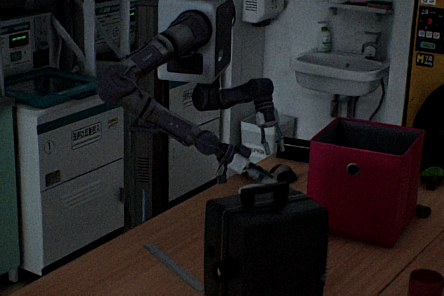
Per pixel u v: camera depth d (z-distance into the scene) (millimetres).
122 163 4111
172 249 2414
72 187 3835
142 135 3004
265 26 4949
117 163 4078
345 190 2475
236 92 3047
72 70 4464
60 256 3860
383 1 4502
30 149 3625
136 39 2927
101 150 3956
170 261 2338
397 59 4195
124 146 4440
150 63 2554
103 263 2320
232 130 4867
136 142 3017
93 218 4006
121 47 4282
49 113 3615
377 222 2458
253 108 5022
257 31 4883
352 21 4652
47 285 2195
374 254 2423
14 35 3953
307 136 4987
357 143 2705
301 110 4964
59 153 3717
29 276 3885
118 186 4120
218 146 2521
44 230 3734
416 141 2517
